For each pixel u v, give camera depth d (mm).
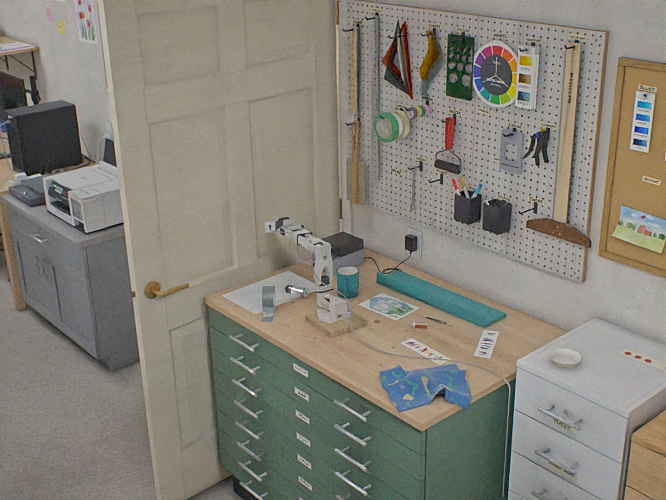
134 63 2844
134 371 4469
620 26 2489
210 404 3478
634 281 2678
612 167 2607
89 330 4365
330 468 2897
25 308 5152
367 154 3421
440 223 3215
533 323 2978
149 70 2897
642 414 2384
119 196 4265
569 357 2585
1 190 4855
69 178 4416
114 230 4263
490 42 2807
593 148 2635
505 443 2792
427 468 2546
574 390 2446
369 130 3375
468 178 3051
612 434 2385
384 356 2801
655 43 2423
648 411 2403
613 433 2382
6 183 4965
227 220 3293
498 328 2952
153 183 3018
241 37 3103
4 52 5443
